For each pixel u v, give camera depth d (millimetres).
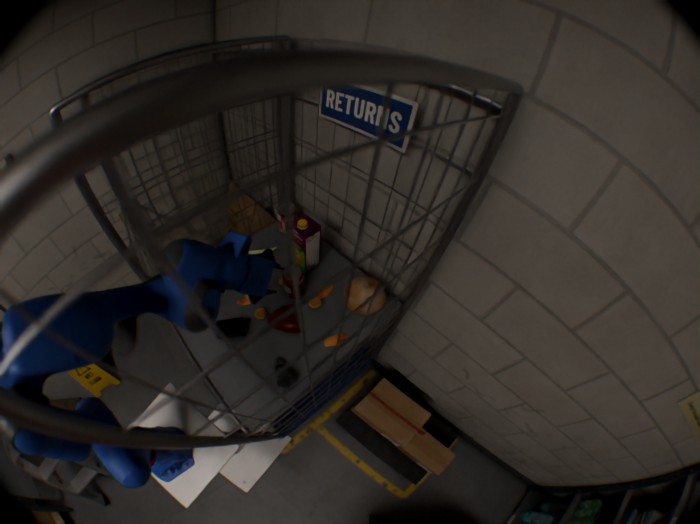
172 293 380
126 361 1285
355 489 1077
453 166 523
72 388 994
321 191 930
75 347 74
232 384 649
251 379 669
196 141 1159
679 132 123
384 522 910
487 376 835
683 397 212
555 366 578
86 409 275
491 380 829
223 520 810
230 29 677
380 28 399
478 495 1045
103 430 110
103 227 490
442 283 759
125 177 948
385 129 535
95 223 928
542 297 525
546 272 487
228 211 1560
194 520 751
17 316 108
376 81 111
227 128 1193
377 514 977
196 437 278
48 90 296
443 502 1028
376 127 547
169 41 625
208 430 629
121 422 1013
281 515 913
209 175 1345
